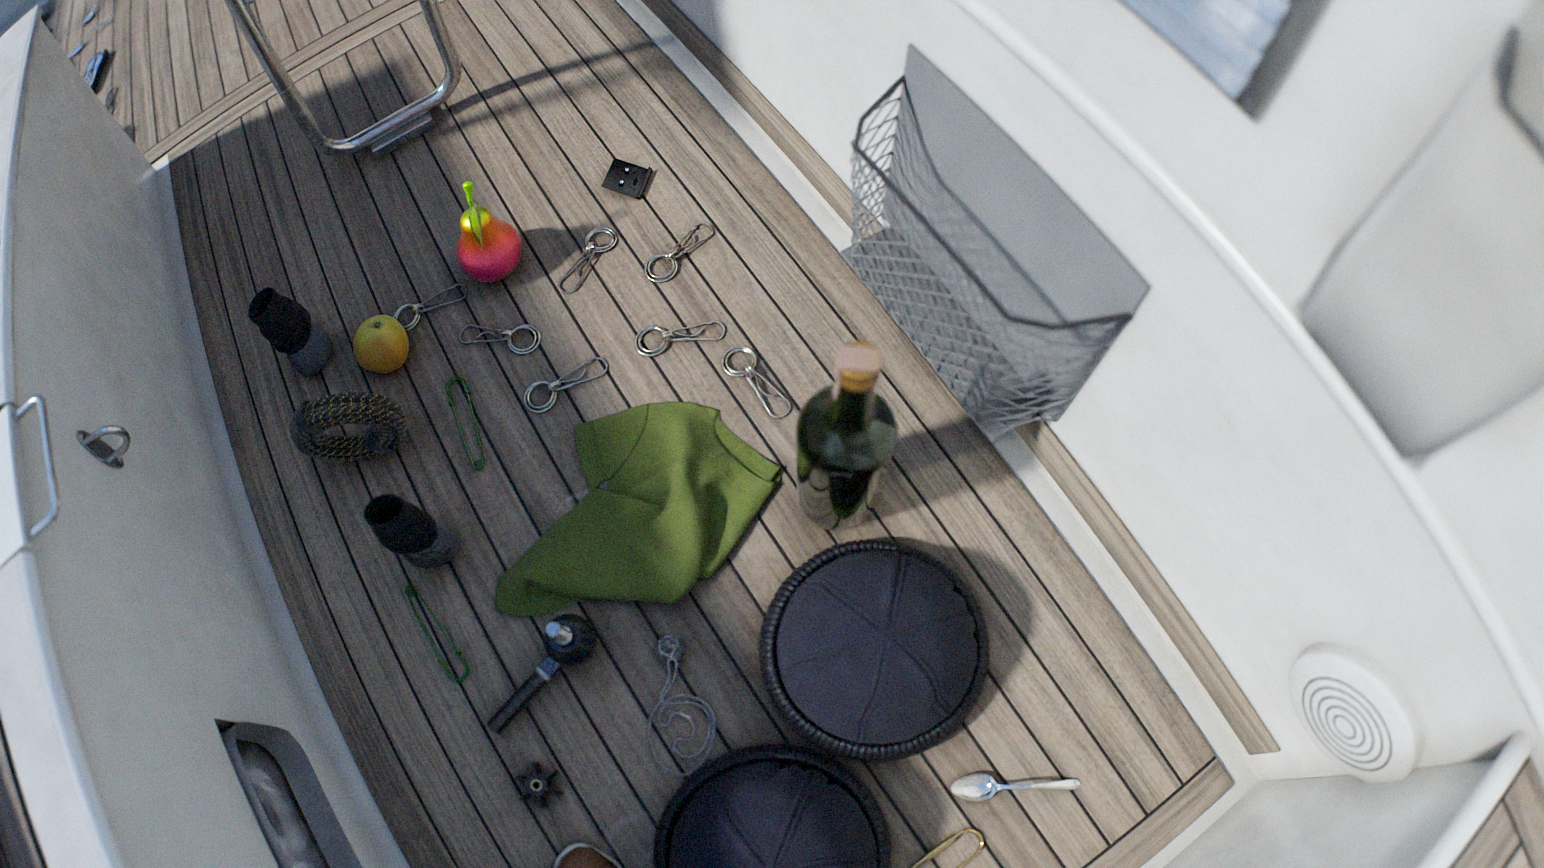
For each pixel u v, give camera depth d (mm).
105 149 916
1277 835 640
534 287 1011
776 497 915
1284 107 393
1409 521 457
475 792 800
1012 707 835
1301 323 394
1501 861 368
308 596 871
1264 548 625
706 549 889
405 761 809
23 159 641
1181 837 783
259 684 753
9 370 508
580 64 1153
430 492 917
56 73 781
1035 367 813
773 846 676
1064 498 913
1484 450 373
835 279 1012
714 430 940
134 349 817
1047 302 731
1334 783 643
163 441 802
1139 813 789
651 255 1025
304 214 1065
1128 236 588
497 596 864
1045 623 864
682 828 734
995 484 920
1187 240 532
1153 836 780
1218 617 739
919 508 910
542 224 1045
